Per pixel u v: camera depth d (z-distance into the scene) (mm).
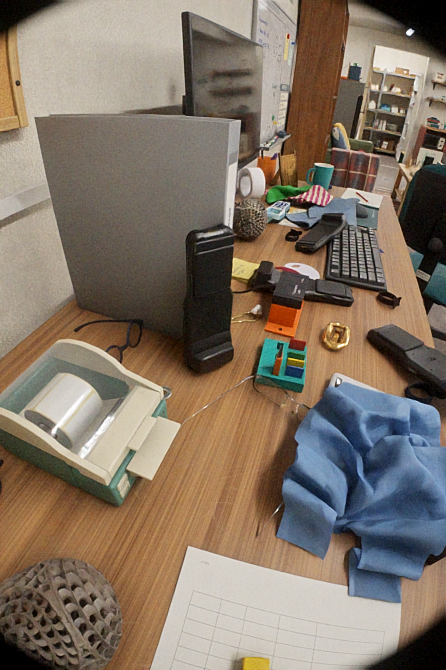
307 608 255
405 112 6251
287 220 973
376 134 6846
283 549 296
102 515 315
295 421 414
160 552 291
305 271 725
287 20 1553
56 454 288
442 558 256
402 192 3683
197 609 254
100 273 511
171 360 492
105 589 213
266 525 314
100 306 561
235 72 677
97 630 184
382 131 6466
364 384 443
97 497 329
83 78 504
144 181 384
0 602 179
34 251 526
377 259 745
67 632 172
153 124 337
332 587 268
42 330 536
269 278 624
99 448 300
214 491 341
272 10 1270
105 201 424
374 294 662
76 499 326
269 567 284
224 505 329
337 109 3833
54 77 449
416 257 1546
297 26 1890
